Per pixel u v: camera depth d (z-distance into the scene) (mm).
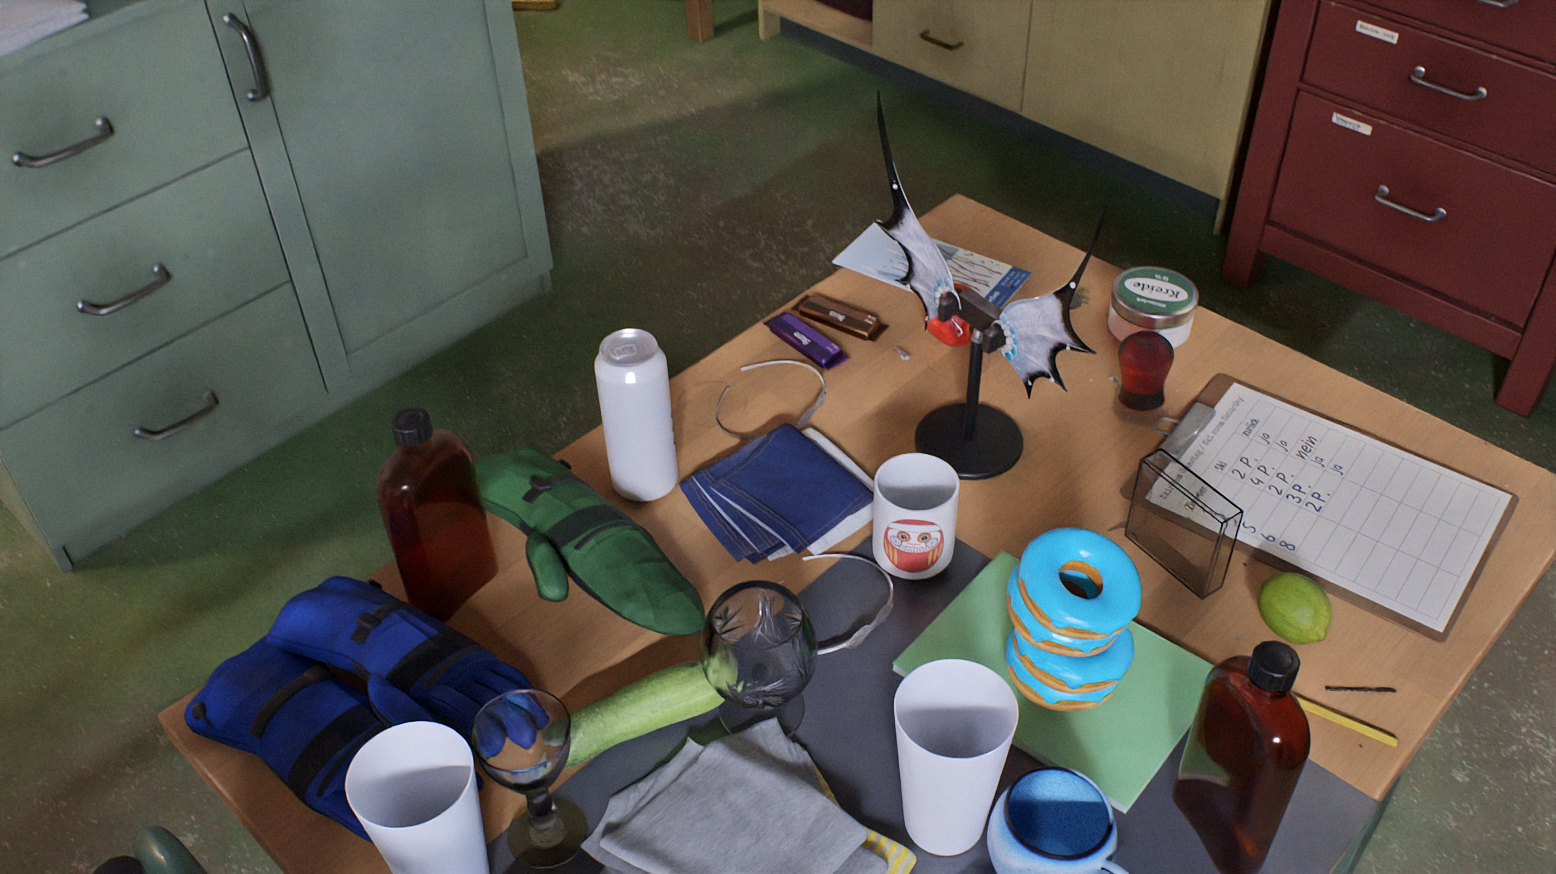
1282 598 1184
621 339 1276
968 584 1268
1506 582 1254
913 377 1487
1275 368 1484
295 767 1090
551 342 2771
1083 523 1322
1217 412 1428
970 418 1378
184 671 2178
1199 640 1215
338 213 2396
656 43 3710
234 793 1121
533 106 3475
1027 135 3293
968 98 3365
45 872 1918
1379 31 2366
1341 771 1112
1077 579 1122
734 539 1310
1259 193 2702
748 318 2813
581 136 3360
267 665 1151
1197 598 1250
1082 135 3087
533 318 2830
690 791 1083
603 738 1120
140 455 2318
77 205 2035
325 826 1097
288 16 2153
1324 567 1268
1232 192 2925
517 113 2576
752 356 1519
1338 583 1254
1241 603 1245
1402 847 1900
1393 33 2350
